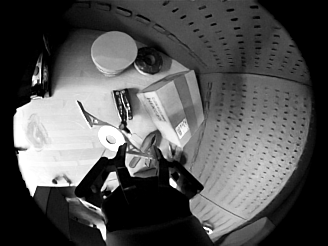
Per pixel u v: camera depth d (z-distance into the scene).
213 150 0.369
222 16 0.059
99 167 0.066
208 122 0.392
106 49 0.099
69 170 0.139
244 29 0.062
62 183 0.110
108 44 0.097
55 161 0.104
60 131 0.120
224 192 0.290
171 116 0.215
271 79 0.143
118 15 0.075
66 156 0.135
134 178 0.074
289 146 0.093
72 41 0.070
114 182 0.263
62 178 0.115
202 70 0.354
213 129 0.372
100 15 0.056
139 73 0.240
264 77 0.166
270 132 0.170
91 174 0.054
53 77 0.074
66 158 0.135
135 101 0.260
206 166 0.391
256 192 0.165
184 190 0.079
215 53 0.198
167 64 0.297
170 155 0.431
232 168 0.285
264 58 0.099
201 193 0.393
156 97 0.182
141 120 0.292
